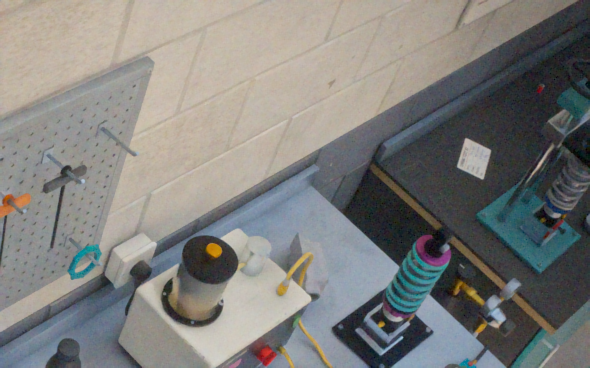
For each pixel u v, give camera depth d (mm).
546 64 3387
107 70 1699
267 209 2562
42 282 2008
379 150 2894
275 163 2461
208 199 2338
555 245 2868
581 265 2866
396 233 2982
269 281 2203
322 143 2581
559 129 2606
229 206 2449
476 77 3083
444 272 2916
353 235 2595
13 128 1582
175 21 1728
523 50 3233
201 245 2035
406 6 2347
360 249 2573
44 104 1620
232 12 1835
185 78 1886
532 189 2897
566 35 3409
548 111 3239
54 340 2231
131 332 2196
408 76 2671
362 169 2935
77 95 1647
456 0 2535
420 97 2852
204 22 1794
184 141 2058
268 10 1920
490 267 2788
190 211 2315
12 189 1702
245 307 2150
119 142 1740
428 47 2626
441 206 2874
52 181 1674
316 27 2106
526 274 2796
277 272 2222
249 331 2117
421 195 2882
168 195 2180
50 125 1648
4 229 1664
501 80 3198
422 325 2462
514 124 3159
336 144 2655
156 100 1870
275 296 2184
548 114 3230
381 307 2353
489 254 2808
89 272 1981
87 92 1656
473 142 3061
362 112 2623
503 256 2816
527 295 2752
